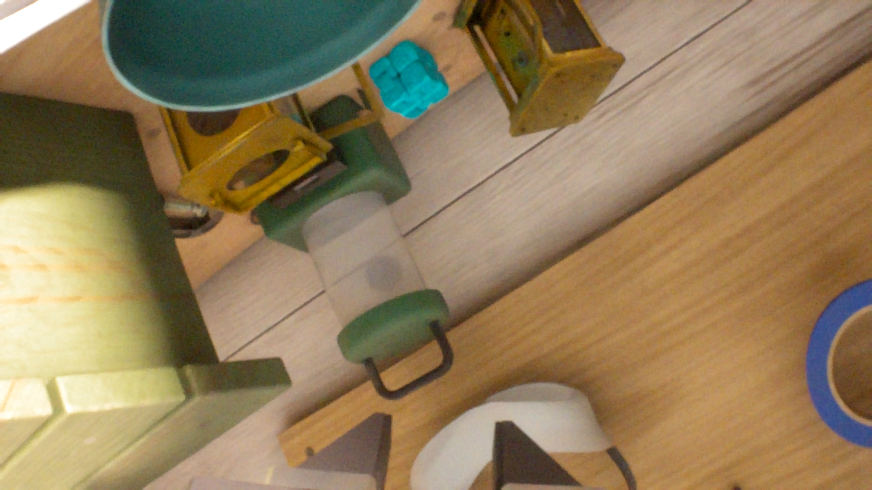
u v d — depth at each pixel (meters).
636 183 0.679
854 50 0.600
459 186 0.754
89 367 0.431
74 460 0.440
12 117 0.475
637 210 0.677
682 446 0.623
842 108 0.583
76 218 0.478
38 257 0.441
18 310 0.413
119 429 0.425
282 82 0.441
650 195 0.673
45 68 0.482
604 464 0.650
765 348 0.600
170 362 0.479
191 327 0.507
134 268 0.495
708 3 0.659
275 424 0.828
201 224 0.738
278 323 0.836
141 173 0.543
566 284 0.678
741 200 0.616
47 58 0.475
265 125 0.469
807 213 0.592
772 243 0.603
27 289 0.424
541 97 0.577
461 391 0.713
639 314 0.648
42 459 0.413
